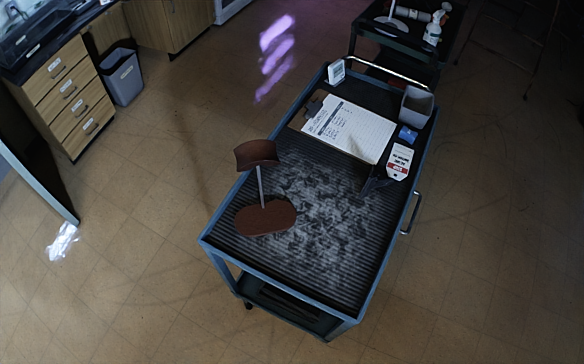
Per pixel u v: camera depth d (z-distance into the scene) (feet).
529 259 5.762
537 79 8.855
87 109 5.979
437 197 6.469
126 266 5.622
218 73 8.147
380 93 4.123
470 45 9.376
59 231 5.887
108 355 4.763
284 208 3.239
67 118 5.675
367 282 2.937
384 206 3.321
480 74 8.599
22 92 4.483
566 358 4.588
